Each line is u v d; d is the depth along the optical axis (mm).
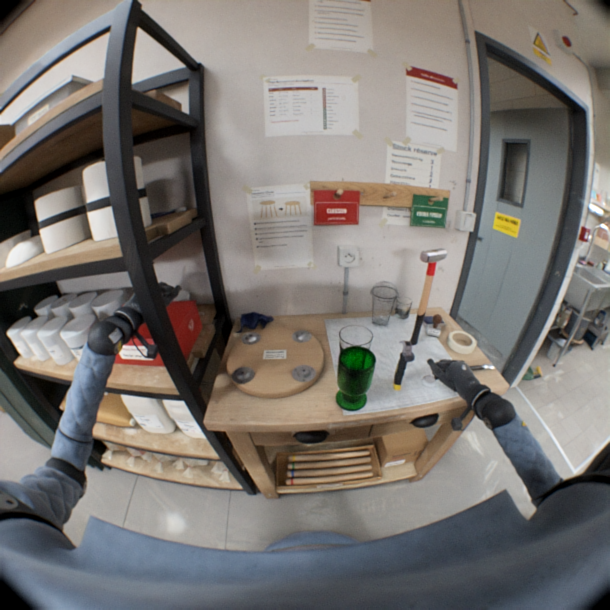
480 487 886
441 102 590
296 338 785
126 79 217
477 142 658
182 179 682
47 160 386
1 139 190
